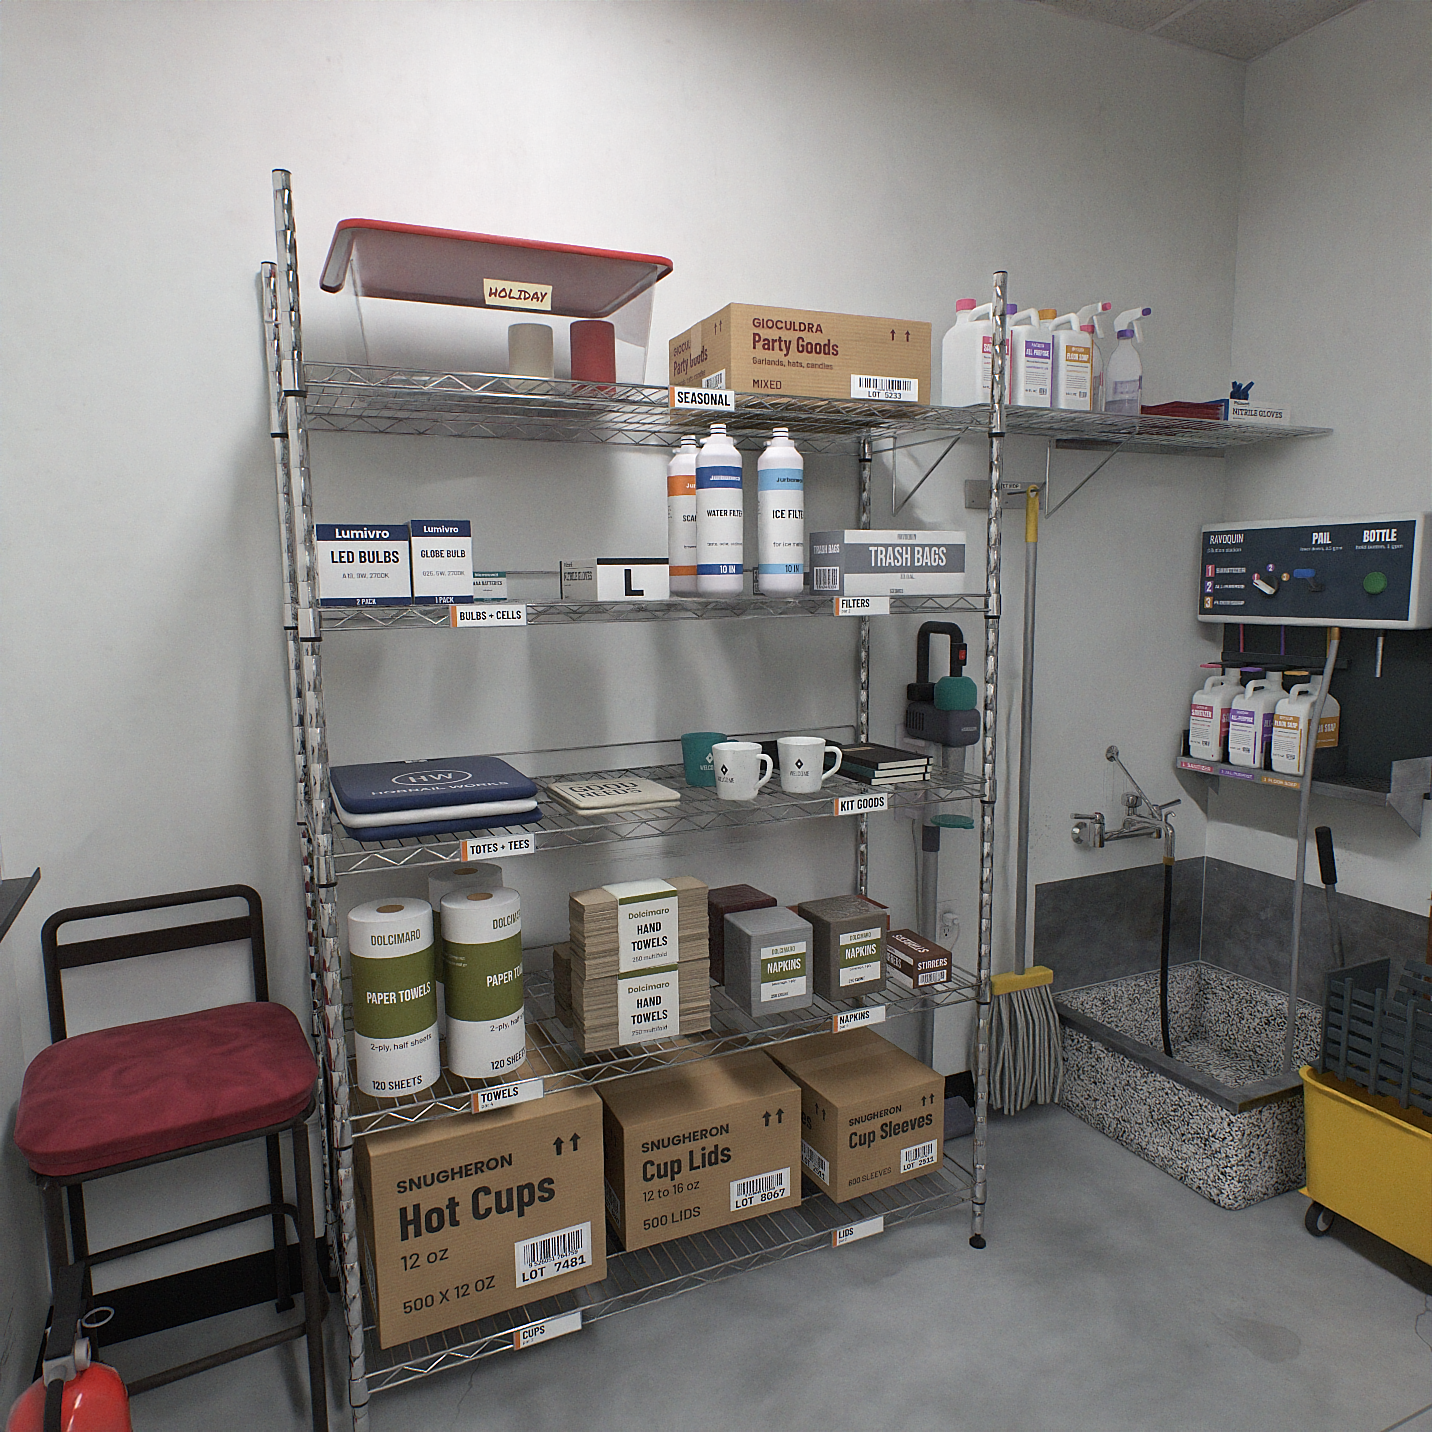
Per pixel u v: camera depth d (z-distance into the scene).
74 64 1.628
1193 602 2.787
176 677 1.787
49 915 1.748
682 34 2.027
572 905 1.753
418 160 1.854
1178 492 2.717
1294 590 2.493
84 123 1.642
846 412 1.896
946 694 2.264
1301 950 2.669
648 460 2.098
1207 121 2.613
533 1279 1.749
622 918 1.736
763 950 1.860
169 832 1.810
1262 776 2.554
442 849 2.014
